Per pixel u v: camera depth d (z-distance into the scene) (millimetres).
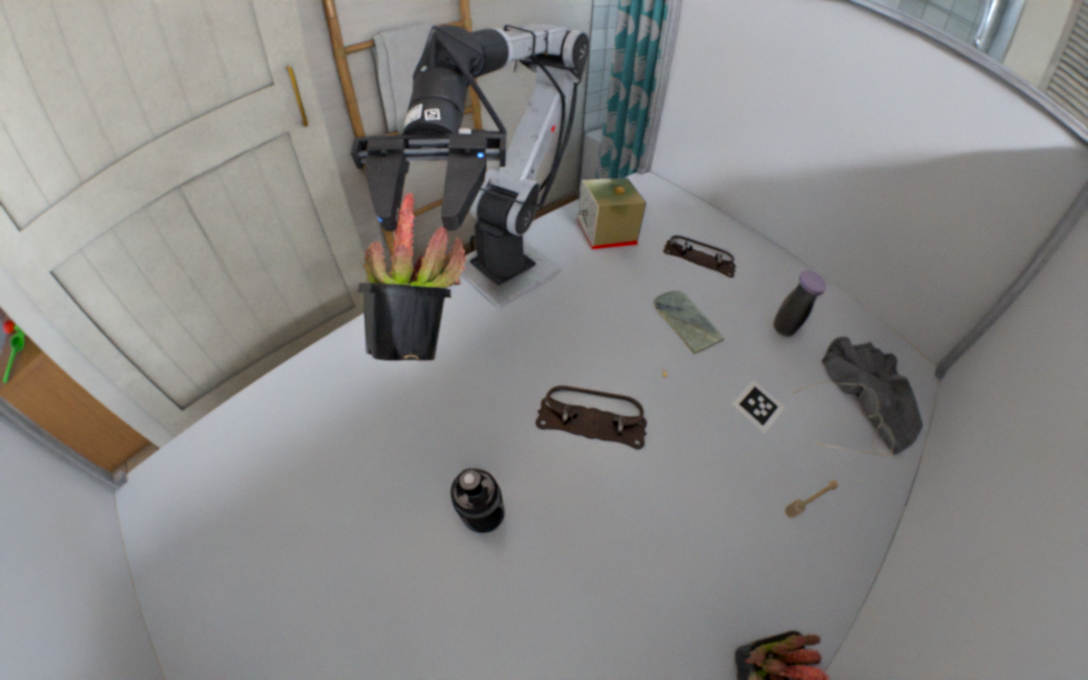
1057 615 108
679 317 692
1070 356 237
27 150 412
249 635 366
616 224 771
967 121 390
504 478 522
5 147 361
